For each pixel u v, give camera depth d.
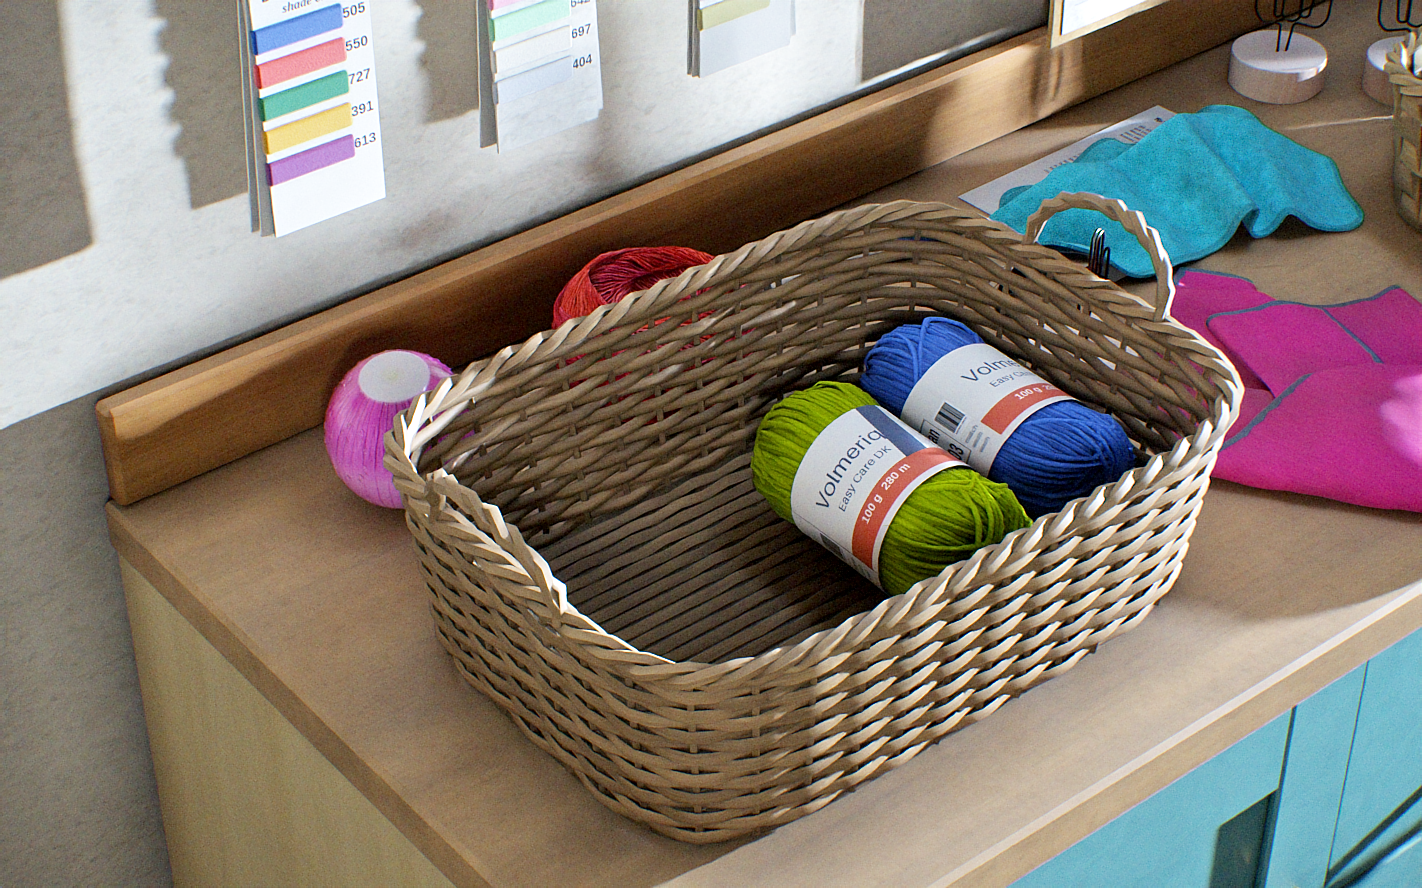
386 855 1.183
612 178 1.443
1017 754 1.149
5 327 1.231
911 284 1.339
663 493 1.301
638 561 1.256
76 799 1.401
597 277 1.369
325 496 1.306
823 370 1.344
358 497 1.305
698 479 1.304
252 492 1.309
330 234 1.332
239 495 1.307
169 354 1.301
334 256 1.341
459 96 1.345
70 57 1.186
